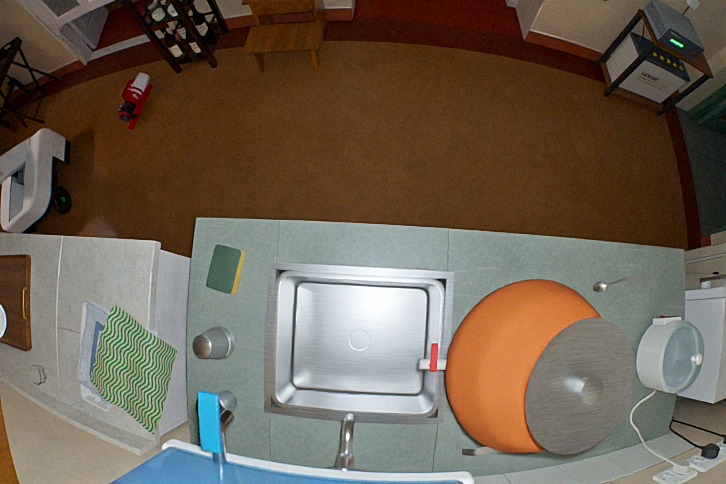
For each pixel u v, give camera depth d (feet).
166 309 2.578
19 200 4.530
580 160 5.555
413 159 5.517
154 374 2.235
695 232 5.395
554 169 5.521
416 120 5.615
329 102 5.660
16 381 2.011
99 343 2.108
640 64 4.417
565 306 1.497
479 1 6.070
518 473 2.196
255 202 5.418
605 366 1.230
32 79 5.597
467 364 1.598
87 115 5.735
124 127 5.655
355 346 2.882
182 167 5.511
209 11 5.338
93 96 5.808
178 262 2.781
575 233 5.368
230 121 5.623
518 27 5.977
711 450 1.417
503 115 5.650
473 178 5.480
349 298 2.936
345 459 1.507
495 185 5.467
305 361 2.862
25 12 3.241
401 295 2.941
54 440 1.521
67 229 5.364
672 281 2.435
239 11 5.491
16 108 5.919
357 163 5.505
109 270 2.307
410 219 5.384
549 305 1.508
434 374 2.399
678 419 2.502
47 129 4.624
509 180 5.482
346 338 2.891
